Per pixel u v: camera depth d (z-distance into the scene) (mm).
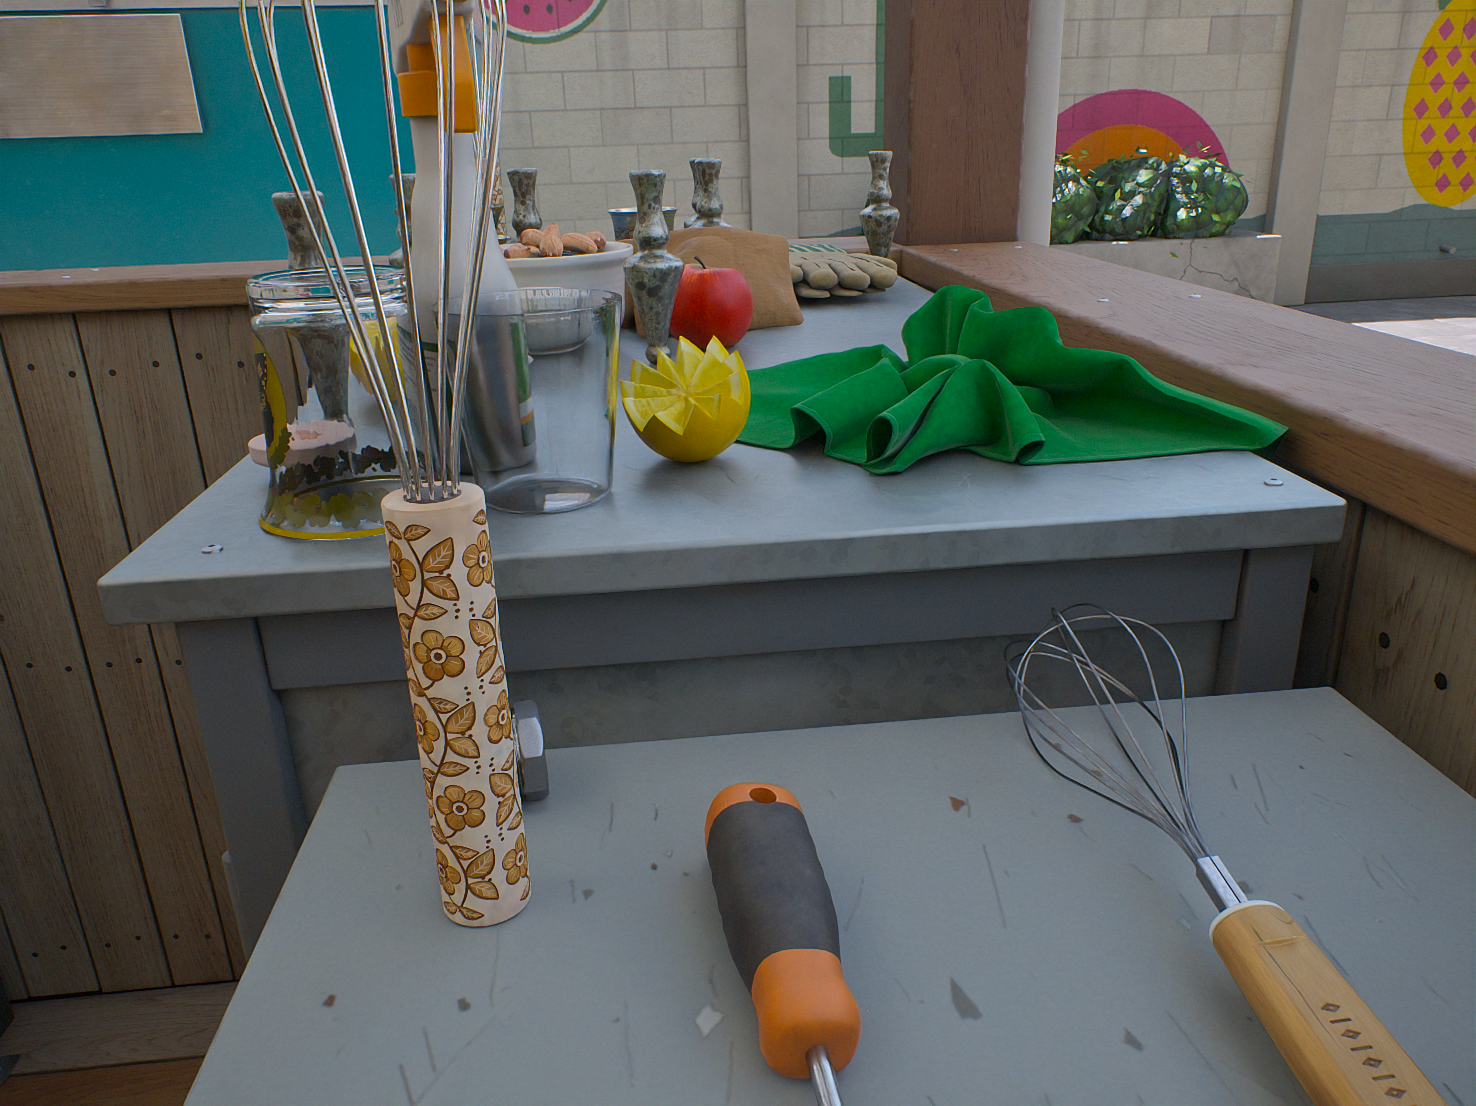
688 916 348
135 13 2976
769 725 501
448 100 259
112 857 1512
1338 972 287
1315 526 466
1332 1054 264
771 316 904
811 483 508
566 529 458
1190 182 6190
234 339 1294
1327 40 6502
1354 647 543
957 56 1260
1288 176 6756
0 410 1294
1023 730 449
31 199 3088
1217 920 309
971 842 380
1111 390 587
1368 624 531
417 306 518
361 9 3056
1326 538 468
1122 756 428
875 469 518
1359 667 540
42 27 2928
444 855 339
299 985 325
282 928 349
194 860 1529
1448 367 604
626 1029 305
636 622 466
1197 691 519
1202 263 6296
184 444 1331
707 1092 284
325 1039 305
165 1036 1514
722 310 804
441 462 301
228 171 3141
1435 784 404
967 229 1329
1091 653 506
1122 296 886
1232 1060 288
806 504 479
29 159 3054
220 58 3042
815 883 320
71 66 2968
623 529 456
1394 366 611
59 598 1380
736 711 497
